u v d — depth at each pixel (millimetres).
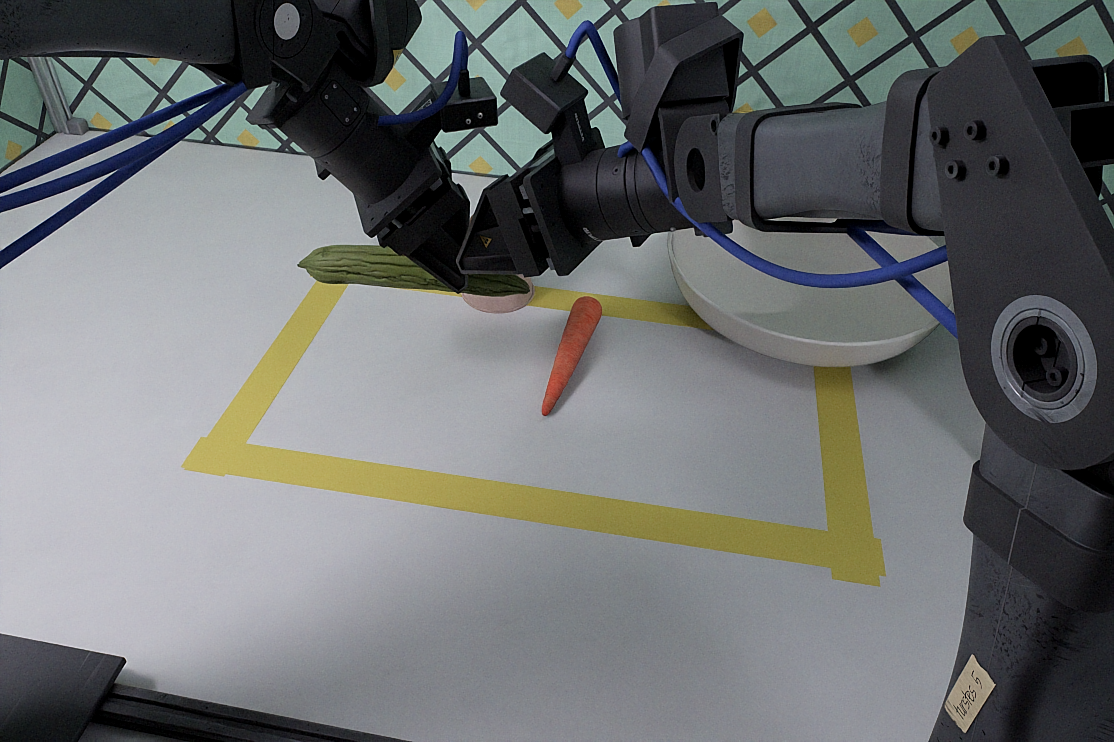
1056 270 229
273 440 742
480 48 993
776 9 907
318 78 567
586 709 567
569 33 963
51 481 700
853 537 681
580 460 735
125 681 572
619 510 695
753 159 394
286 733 532
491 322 876
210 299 890
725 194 427
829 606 633
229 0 471
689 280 897
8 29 378
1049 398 239
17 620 603
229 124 1122
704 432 766
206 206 1028
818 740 556
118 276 916
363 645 597
